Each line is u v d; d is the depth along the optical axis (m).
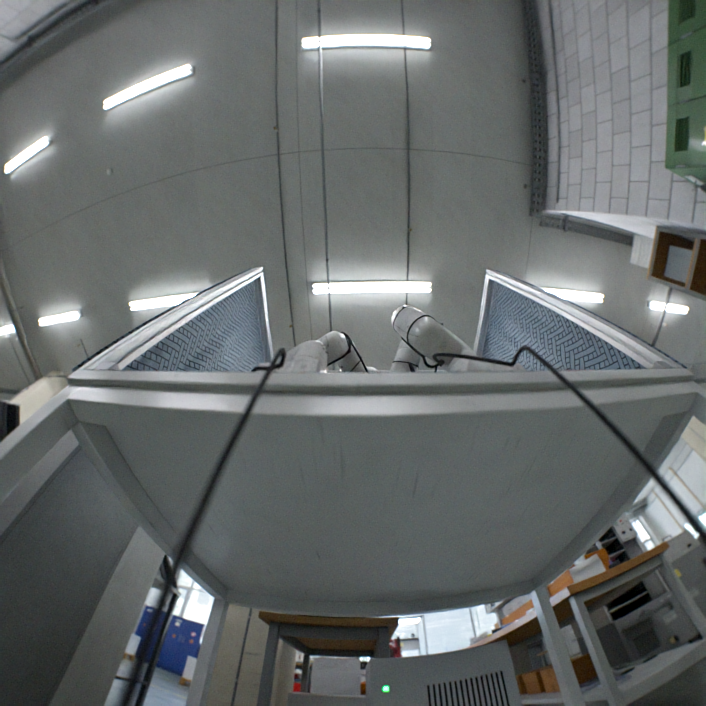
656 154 1.080
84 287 3.414
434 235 3.186
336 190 2.958
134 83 2.033
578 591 0.773
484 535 0.514
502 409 0.295
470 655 0.322
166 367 0.668
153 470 0.428
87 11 1.167
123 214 2.943
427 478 0.411
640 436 0.389
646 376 0.326
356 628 0.813
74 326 3.741
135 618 0.776
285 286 3.517
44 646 0.333
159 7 1.488
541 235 3.086
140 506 0.441
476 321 3.700
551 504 0.472
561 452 0.393
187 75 2.087
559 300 0.762
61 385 4.179
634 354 0.467
